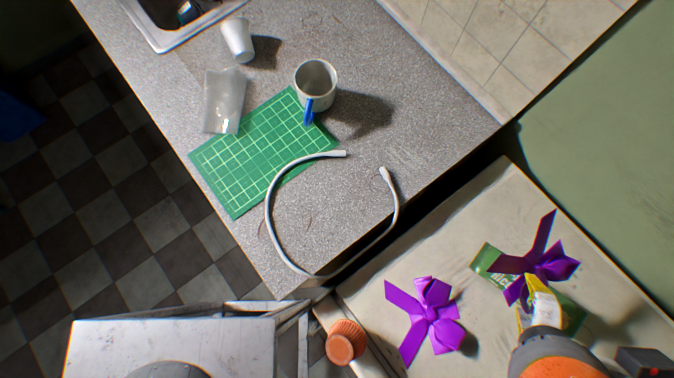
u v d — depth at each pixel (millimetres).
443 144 722
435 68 772
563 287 694
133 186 1670
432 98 752
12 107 1610
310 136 733
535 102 657
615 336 667
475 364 660
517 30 584
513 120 734
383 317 688
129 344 636
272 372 616
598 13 469
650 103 494
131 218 1626
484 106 736
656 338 665
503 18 592
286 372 1425
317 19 819
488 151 873
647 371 380
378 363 671
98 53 1887
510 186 754
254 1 838
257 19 824
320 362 1432
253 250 672
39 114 1738
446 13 693
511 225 731
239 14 829
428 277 705
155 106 767
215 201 702
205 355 627
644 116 511
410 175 705
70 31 1798
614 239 708
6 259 1590
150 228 1610
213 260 1560
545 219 568
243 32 751
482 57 685
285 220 687
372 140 729
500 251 672
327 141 729
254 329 637
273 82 775
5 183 1695
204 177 714
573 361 346
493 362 660
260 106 756
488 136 724
